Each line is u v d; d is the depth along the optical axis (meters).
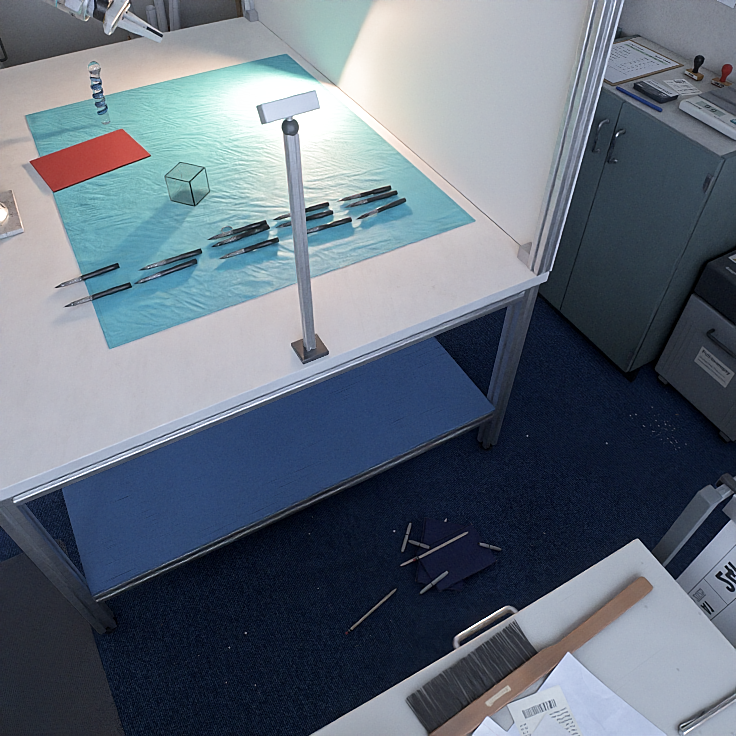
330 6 1.980
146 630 1.668
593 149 1.878
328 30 2.053
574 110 1.194
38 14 3.090
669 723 0.720
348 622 1.687
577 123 1.206
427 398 1.895
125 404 1.239
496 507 1.917
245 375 1.289
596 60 1.119
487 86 1.456
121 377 1.285
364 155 1.848
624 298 2.037
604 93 1.799
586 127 1.227
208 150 1.869
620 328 2.104
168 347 1.340
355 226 1.619
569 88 1.184
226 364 1.309
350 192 1.721
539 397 2.199
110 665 1.606
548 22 1.218
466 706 0.731
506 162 1.499
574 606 0.815
